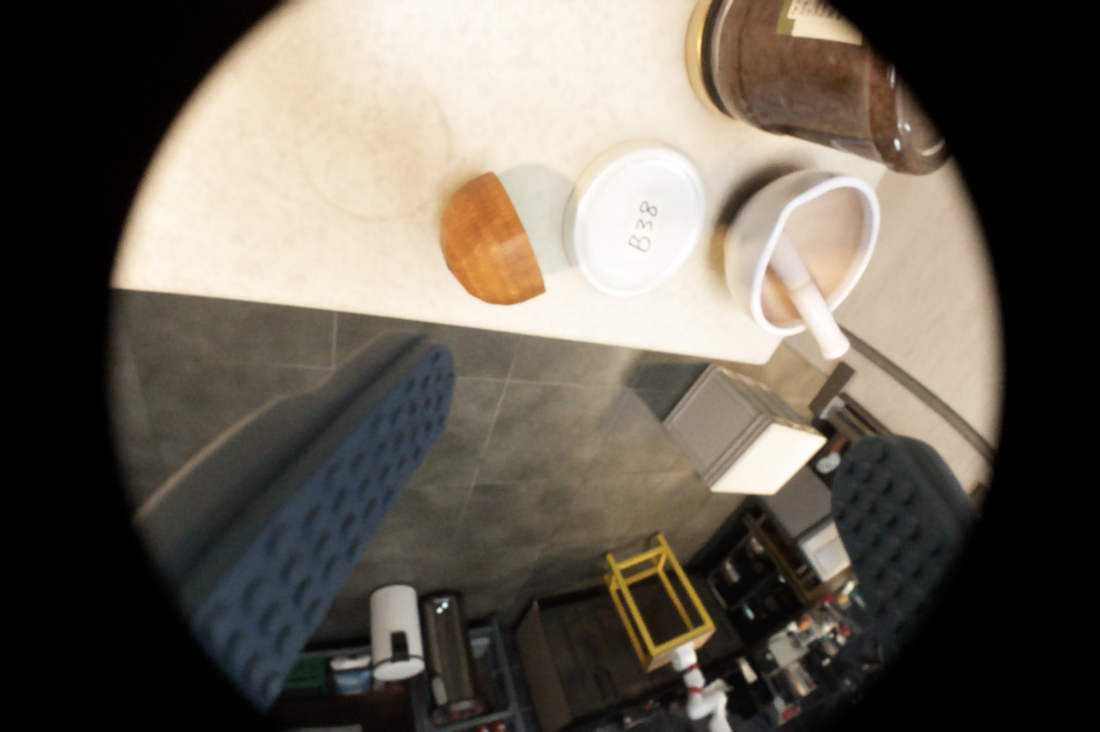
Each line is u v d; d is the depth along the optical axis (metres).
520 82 0.159
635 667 2.593
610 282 0.222
